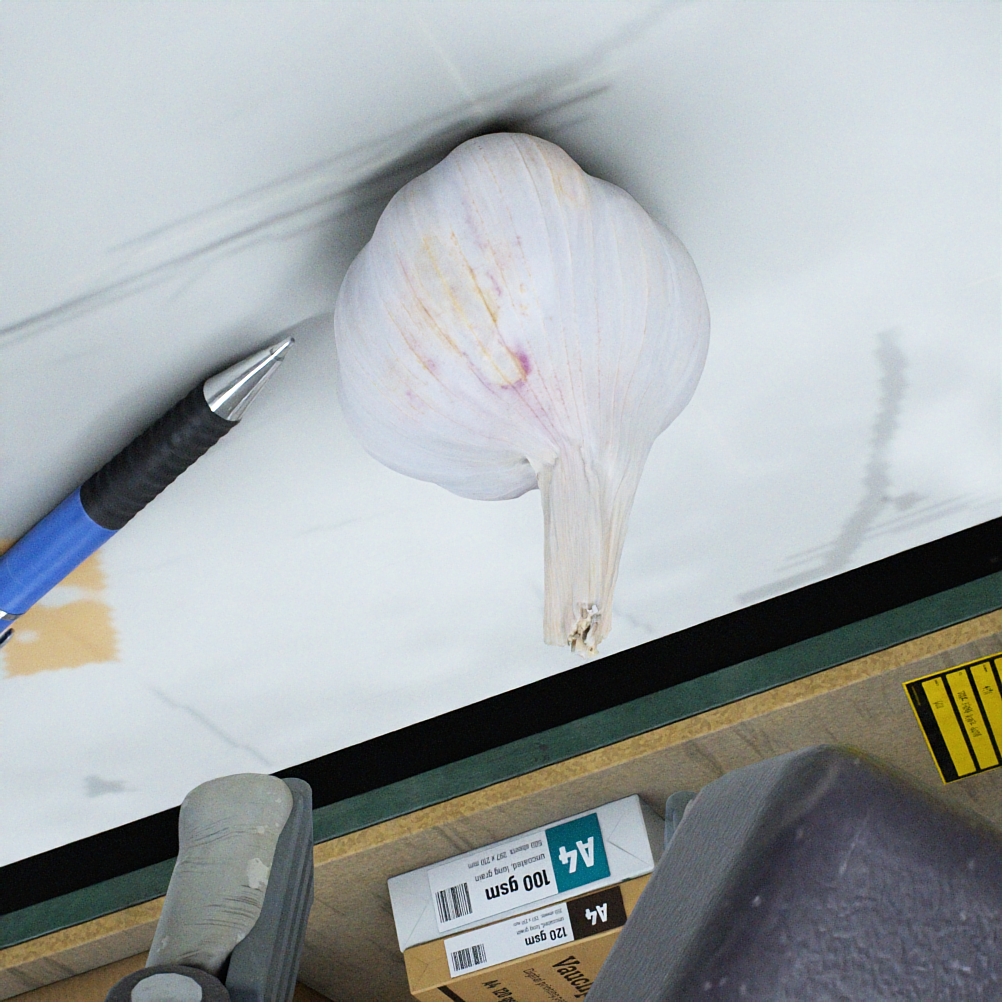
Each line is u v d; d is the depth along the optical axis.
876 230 0.431
